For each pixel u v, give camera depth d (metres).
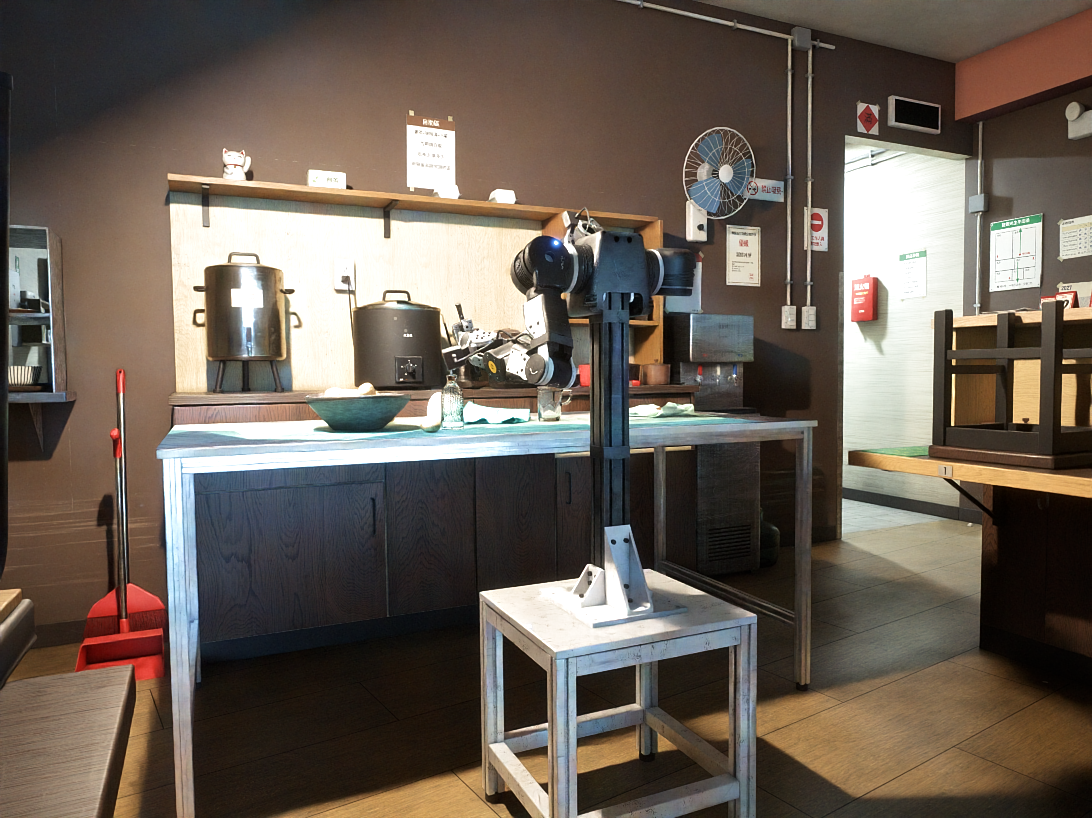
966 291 4.666
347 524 2.623
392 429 2.015
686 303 3.768
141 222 2.758
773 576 3.522
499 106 3.315
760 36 3.890
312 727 2.060
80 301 2.689
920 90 4.388
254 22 2.887
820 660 2.499
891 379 5.196
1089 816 1.609
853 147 5.430
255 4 2.886
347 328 3.066
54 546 2.687
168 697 2.260
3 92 0.610
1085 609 2.268
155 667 2.487
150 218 2.769
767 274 3.975
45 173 2.628
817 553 3.952
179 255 2.799
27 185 2.607
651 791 1.730
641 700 1.855
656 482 2.979
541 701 2.211
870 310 5.277
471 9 3.243
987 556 2.550
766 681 2.335
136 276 2.759
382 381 2.764
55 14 2.619
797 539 2.253
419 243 3.174
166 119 2.777
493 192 3.206
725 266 3.859
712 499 3.440
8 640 0.534
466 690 2.293
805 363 4.110
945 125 4.488
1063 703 2.154
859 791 1.719
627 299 1.555
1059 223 4.143
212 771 1.834
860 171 5.380
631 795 1.715
